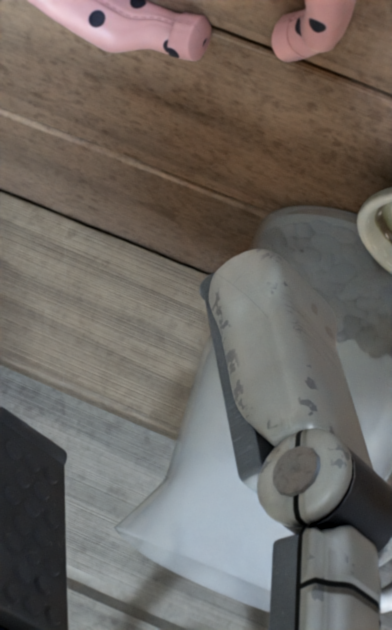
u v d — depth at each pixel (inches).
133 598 24.48
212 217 22.00
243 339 5.86
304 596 4.80
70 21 15.36
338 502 5.03
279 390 5.55
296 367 5.60
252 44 16.06
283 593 4.87
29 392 25.74
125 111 19.40
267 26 15.32
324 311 6.28
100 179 22.53
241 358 5.79
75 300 24.28
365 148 17.25
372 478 5.24
